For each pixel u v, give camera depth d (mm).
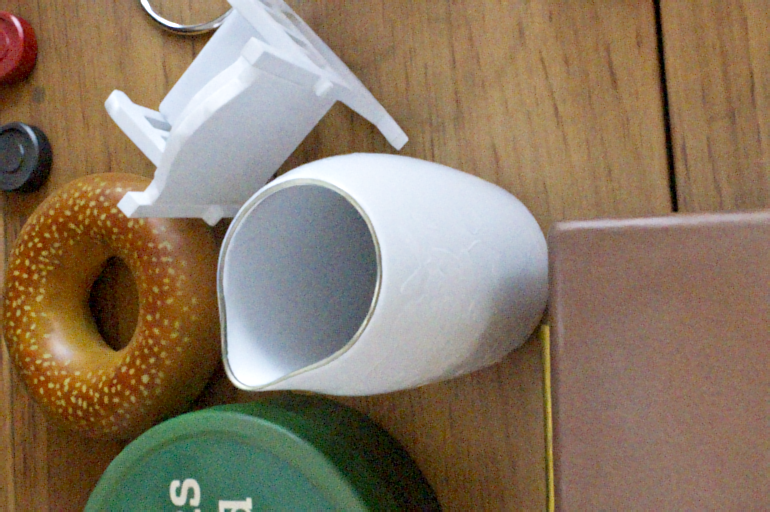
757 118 223
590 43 243
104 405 275
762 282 154
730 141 225
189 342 268
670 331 160
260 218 180
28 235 294
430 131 263
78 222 284
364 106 254
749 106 224
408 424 264
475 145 257
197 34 302
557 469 170
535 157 249
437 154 262
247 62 207
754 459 153
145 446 246
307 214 207
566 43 246
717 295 157
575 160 243
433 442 260
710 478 157
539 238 232
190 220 276
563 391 169
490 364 232
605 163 240
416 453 263
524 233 216
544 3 249
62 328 298
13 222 343
